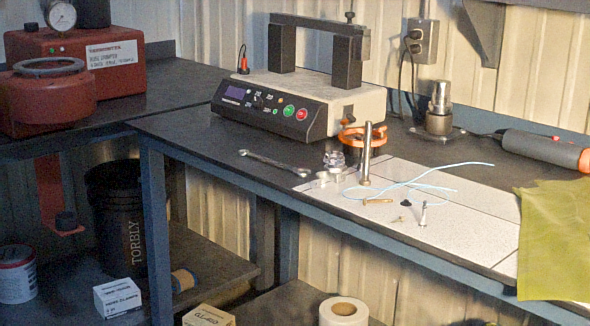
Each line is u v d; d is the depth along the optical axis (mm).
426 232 1131
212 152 1501
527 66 1601
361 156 1503
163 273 1869
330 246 2277
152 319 1943
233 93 1743
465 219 1186
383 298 2152
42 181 1639
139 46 1937
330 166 1393
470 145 1604
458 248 1076
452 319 1968
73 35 1826
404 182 1353
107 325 2014
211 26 2456
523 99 1631
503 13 1581
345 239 2194
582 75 1506
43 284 2228
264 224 2325
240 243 2663
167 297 1905
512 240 1108
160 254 1842
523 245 1086
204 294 2221
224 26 2401
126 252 2237
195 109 1845
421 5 1778
